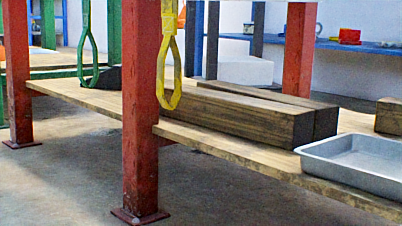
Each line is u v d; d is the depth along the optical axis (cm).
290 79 135.9
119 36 206.9
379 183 66.3
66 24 523.8
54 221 105.3
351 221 109.9
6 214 108.0
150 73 100.2
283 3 298.1
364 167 78.8
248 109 92.8
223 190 126.2
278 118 88.0
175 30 84.8
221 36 270.9
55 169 138.2
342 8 267.5
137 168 102.9
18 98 155.1
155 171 106.3
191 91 105.1
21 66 153.7
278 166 78.6
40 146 159.7
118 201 117.1
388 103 100.2
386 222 110.0
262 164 79.9
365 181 67.8
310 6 130.5
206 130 100.1
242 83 201.3
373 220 110.8
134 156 102.7
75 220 106.1
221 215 111.0
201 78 219.2
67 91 139.4
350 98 265.8
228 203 117.9
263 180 134.5
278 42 240.3
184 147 163.7
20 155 149.8
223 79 198.6
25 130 158.7
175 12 83.8
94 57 111.3
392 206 63.8
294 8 131.7
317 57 284.2
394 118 100.0
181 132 97.9
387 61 251.4
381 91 256.1
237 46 333.0
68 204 114.4
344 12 266.8
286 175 76.2
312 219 110.3
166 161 148.3
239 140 93.3
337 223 108.7
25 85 155.7
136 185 103.8
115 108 118.6
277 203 118.8
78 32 508.2
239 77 200.3
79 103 128.0
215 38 187.1
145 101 100.8
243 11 324.5
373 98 260.2
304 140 89.4
